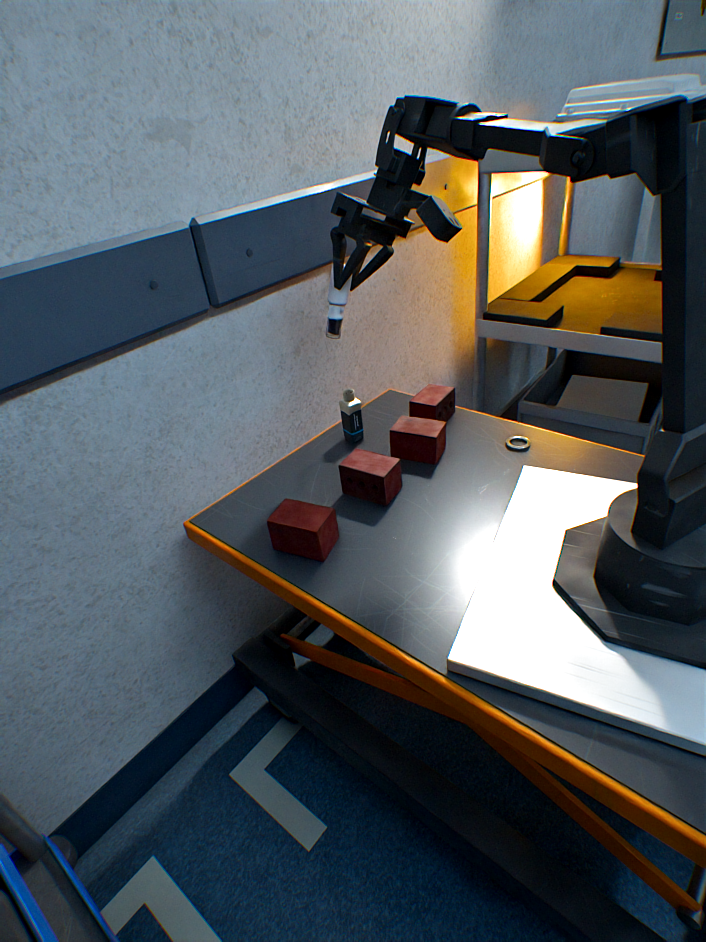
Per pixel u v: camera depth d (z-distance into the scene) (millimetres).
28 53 530
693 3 1879
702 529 524
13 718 729
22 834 689
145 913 818
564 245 1526
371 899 803
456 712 679
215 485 881
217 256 733
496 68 1134
